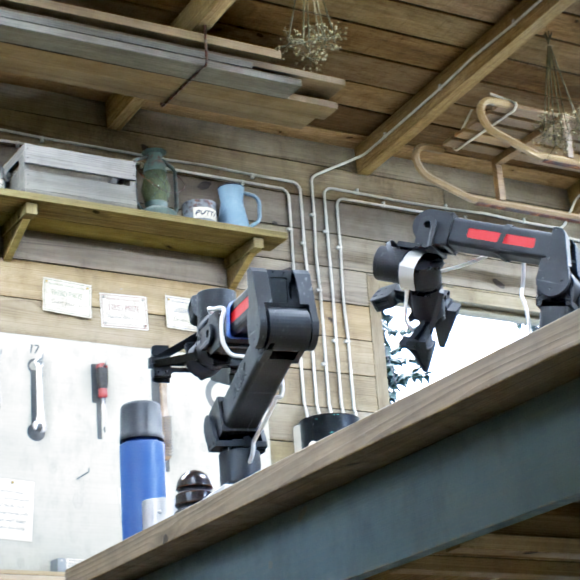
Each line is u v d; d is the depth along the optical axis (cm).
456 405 190.3
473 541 202.8
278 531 235.0
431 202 566.3
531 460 188.2
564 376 182.6
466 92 510.7
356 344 530.0
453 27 494.4
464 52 506.8
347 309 532.9
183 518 244.8
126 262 497.1
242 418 243.4
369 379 528.0
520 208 533.4
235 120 531.2
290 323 227.2
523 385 184.7
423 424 196.9
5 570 433.4
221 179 525.1
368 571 214.2
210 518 237.6
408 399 198.0
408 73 515.7
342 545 220.1
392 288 295.4
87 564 272.6
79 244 491.0
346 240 542.1
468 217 572.4
